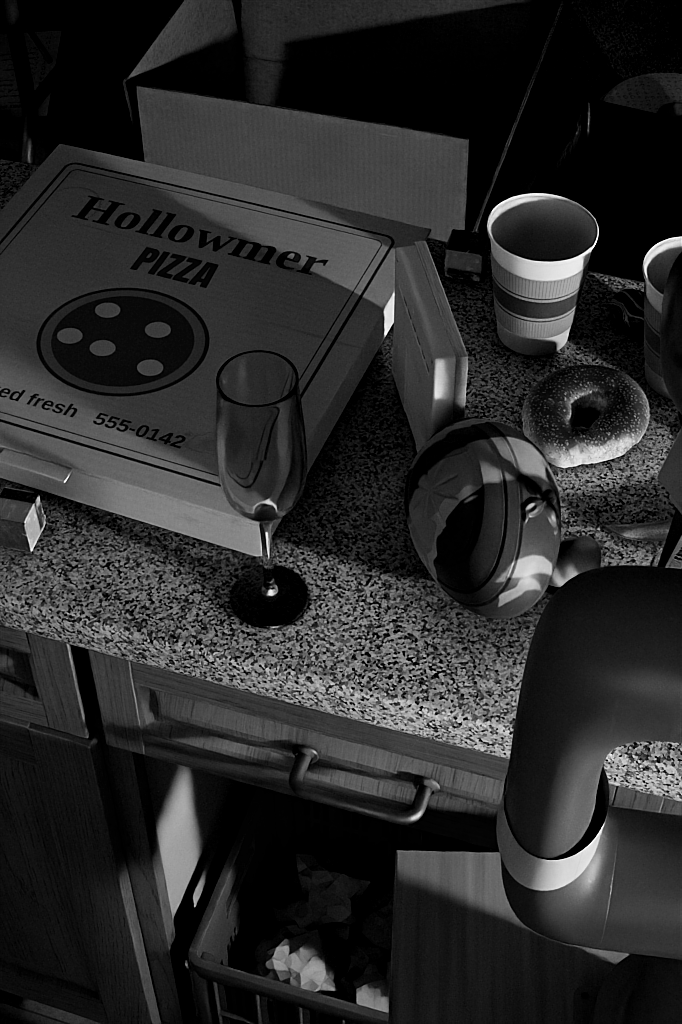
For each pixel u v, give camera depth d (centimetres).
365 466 130.1
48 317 135.7
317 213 144.6
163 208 145.4
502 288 134.1
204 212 144.9
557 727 76.1
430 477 116.5
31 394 129.6
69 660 128.7
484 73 249.8
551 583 119.8
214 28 248.0
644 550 124.0
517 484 114.6
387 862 188.9
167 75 234.5
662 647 73.0
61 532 125.8
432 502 115.7
